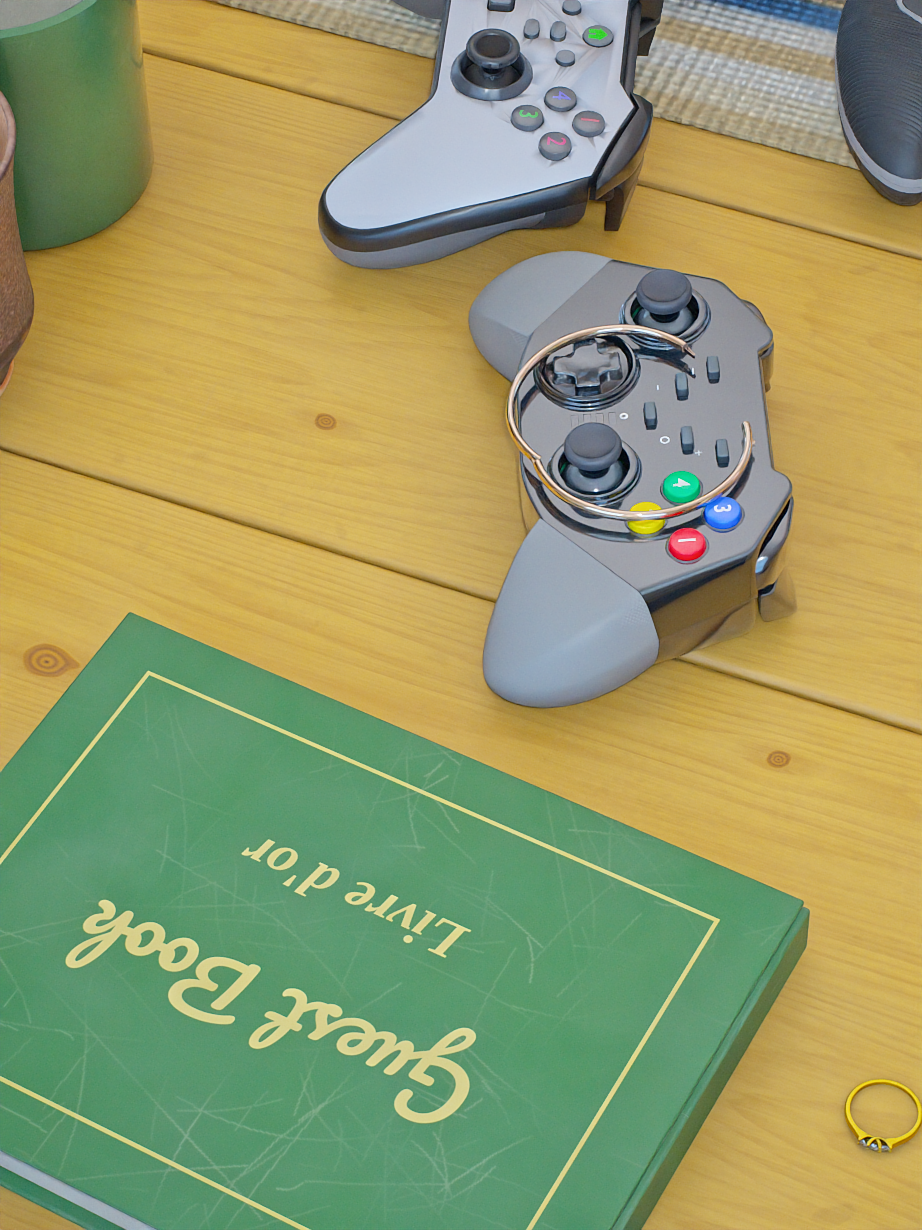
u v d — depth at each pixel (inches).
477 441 37.87
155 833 33.27
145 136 40.21
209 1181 30.60
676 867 32.78
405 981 31.99
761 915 32.37
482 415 38.14
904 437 37.70
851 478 37.31
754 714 35.13
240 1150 30.81
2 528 37.24
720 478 35.34
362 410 38.26
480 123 38.91
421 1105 31.07
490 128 38.87
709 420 35.91
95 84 38.49
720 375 36.34
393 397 38.38
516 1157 30.66
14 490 37.62
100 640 36.10
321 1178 30.58
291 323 39.24
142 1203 30.47
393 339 39.01
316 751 33.89
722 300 37.11
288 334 39.12
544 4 40.25
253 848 33.10
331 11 42.91
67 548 37.01
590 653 34.35
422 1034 31.59
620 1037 31.49
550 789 34.56
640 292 36.61
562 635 34.37
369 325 39.17
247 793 33.56
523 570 34.91
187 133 41.54
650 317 36.92
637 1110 30.96
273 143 41.36
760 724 35.04
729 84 41.71
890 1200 31.23
